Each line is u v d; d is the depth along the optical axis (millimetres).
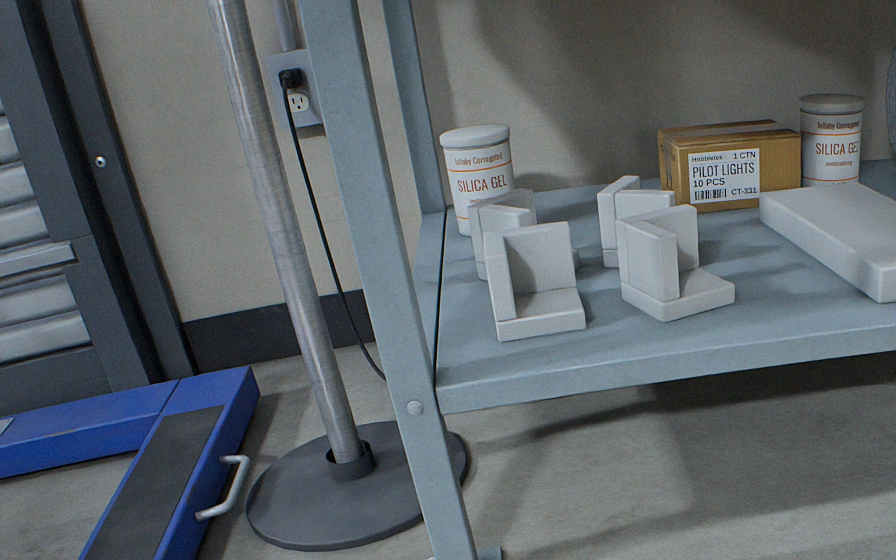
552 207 1243
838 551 934
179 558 923
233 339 1419
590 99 1320
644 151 1390
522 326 836
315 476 1086
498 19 1216
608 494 1047
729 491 1038
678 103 1353
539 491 1061
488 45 1236
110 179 1192
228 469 1123
